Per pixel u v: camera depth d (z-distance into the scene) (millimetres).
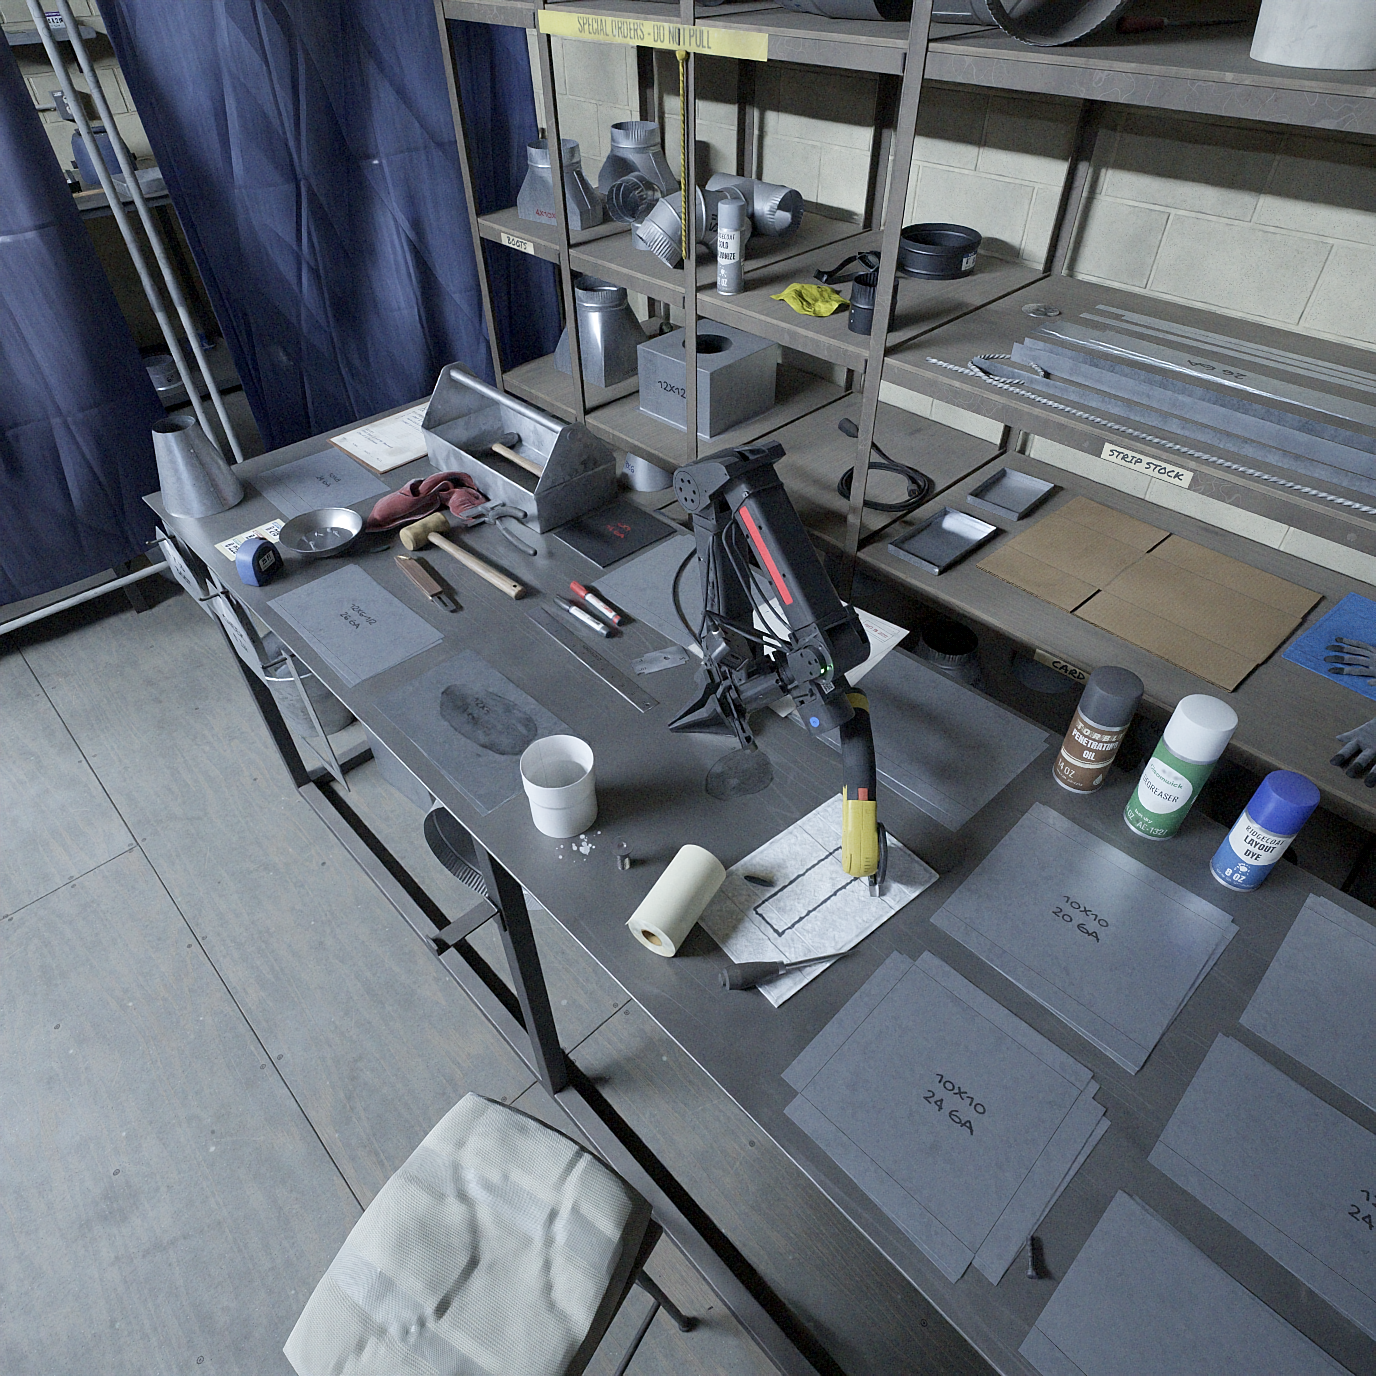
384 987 1981
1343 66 1216
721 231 2060
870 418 1951
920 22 1479
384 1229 1068
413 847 2270
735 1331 1501
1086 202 2156
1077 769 1159
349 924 2104
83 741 2572
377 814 2353
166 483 1707
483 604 1513
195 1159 1717
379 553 1634
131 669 2808
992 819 1151
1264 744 1681
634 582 1553
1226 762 2214
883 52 1552
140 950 2059
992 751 1240
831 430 2670
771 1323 1473
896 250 1711
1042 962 996
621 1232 1072
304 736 2575
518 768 1227
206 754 2526
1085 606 1994
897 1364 1465
